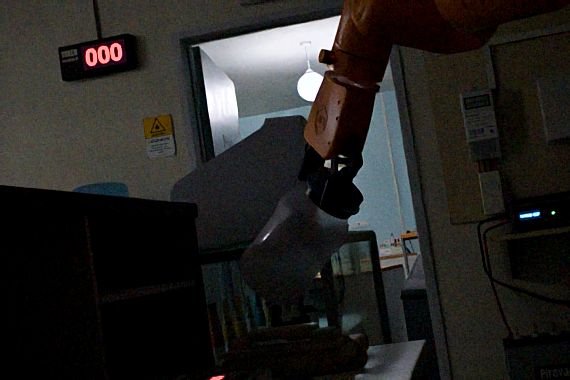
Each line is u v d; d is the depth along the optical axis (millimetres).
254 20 4002
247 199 1753
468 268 3751
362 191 9846
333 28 6662
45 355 1190
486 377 3713
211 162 1774
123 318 1639
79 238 1188
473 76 3771
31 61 4240
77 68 4124
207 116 4209
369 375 1213
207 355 1601
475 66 3772
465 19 819
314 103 1122
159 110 4087
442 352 3749
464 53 3785
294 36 6731
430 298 3771
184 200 1779
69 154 4173
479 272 3740
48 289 1194
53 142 4194
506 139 3729
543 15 3722
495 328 3715
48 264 1196
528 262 3700
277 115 10101
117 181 4114
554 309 3668
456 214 3758
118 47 4086
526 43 3731
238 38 6543
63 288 1189
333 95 1068
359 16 956
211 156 4193
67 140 4179
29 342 1196
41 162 4202
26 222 1158
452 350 3748
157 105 4091
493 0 760
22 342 1198
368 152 9854
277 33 6565
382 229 9777
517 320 3697
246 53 7053
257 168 1754
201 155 4123
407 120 3830
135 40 4131
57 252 1194
